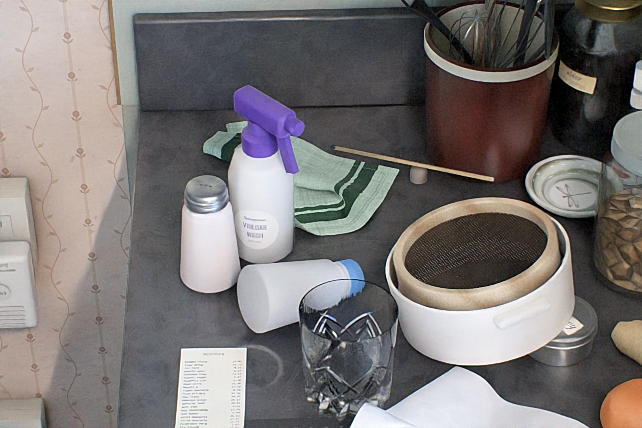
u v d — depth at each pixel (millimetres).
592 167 1663
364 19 1709
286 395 1434
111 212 1876
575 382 1447
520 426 1382
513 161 1654
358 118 1760
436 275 1451
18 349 2001
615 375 1454
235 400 1427
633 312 1518
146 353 1474
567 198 1638
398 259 1462
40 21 1715
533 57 1617
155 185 1667
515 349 1424
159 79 1744
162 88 1751
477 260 1456
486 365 1464
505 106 1603
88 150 1820
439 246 1486
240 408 1420
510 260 1446
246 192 1517
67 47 1736
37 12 1708
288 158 1489
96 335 1992
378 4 1716
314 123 1753
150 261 1574
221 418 1411
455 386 1420
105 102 1782
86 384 2043
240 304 1497
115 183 1850
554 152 1712
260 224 1536
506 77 1579
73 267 1924
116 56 1741
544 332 1430
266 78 1749
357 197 1625
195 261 1513
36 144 1812
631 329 1461
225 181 1674
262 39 1718
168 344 1485
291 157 1489
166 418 1412
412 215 1630
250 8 1712
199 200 1476
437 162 1681
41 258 1914
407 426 1326
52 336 1990
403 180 1675
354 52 1733
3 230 1827
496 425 1399
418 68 1750
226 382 1445
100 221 1883
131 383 1444
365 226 1617
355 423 1340
